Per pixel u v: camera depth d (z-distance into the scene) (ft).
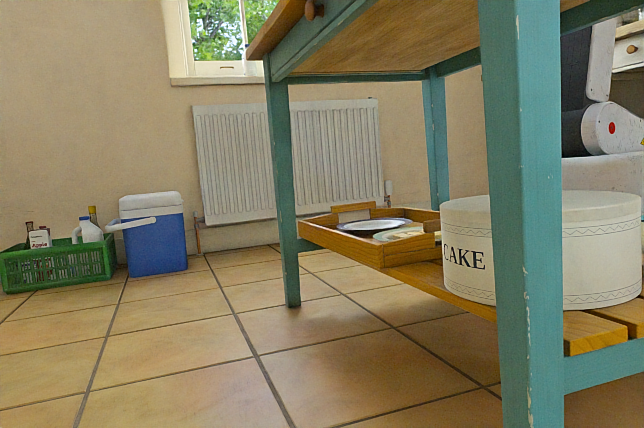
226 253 7.867
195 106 7.612
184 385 3.082
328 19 2.797
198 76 8.436
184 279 6.182
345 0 2.532
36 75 7.122
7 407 2.983
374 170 8.713
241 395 2.881
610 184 3.523
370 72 4.512
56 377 3.378
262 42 3.903
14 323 4.817
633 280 1.885
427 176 9.418
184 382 3.126
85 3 7.261
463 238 2.034
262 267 6.522
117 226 6.346
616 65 6.730
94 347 3.926
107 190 7.556
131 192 7.673
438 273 2.559
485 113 1.520
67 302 5.491
